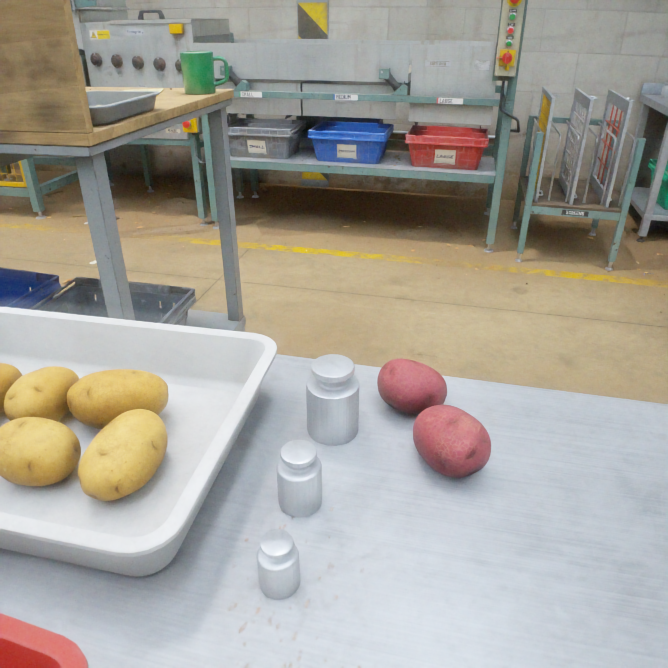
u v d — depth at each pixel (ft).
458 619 1.011
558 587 1.067
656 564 1.108
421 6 10.680
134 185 13.098
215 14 11.616
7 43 2.911
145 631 0.989
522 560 1.122
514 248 9.581
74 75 2.914
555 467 1.355
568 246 9.680
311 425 1.428
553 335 7.004
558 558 1.125
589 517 1.217
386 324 7.248
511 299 7.883
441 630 0.993
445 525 1.202
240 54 8.973
